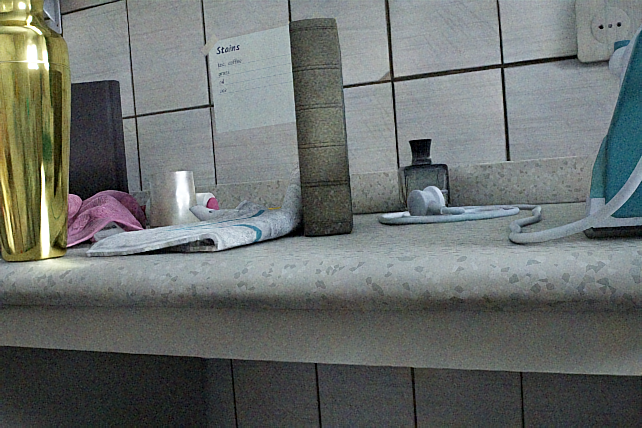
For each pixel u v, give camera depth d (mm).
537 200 873
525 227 543
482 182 901
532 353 404
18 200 558
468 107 920
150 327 524
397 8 952
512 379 921
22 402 790
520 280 362
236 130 1075
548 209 757
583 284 348
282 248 518
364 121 984
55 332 567
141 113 1152
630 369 382
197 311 504
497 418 934
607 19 827
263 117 1051
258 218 593
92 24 1183
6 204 559
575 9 844
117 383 941
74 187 975
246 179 1074
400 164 967
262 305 439
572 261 356
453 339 424
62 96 577
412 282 387
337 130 609
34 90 553
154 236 564
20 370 790
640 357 379
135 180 1167
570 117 866
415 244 472
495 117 906
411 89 952
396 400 995
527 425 917
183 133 1118
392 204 956
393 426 1000
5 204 559
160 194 912
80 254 606
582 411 886
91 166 972
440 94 935
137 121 1156
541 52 875
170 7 1111
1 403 763
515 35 887
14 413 779
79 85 967
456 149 931
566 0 857
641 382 853
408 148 960
